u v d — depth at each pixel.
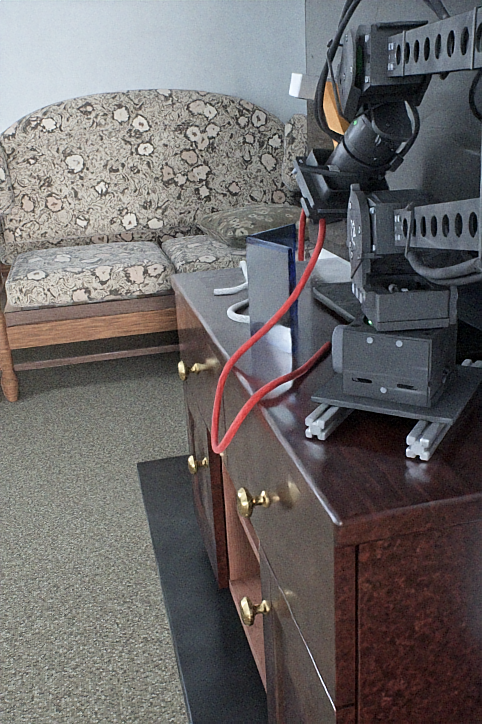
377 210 0.638
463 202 0.458
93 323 2.404
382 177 0.780
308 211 0.792
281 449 0.668
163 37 2.842
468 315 0.848
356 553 0.568
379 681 0.613
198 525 1.475
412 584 0.586
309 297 1.141
